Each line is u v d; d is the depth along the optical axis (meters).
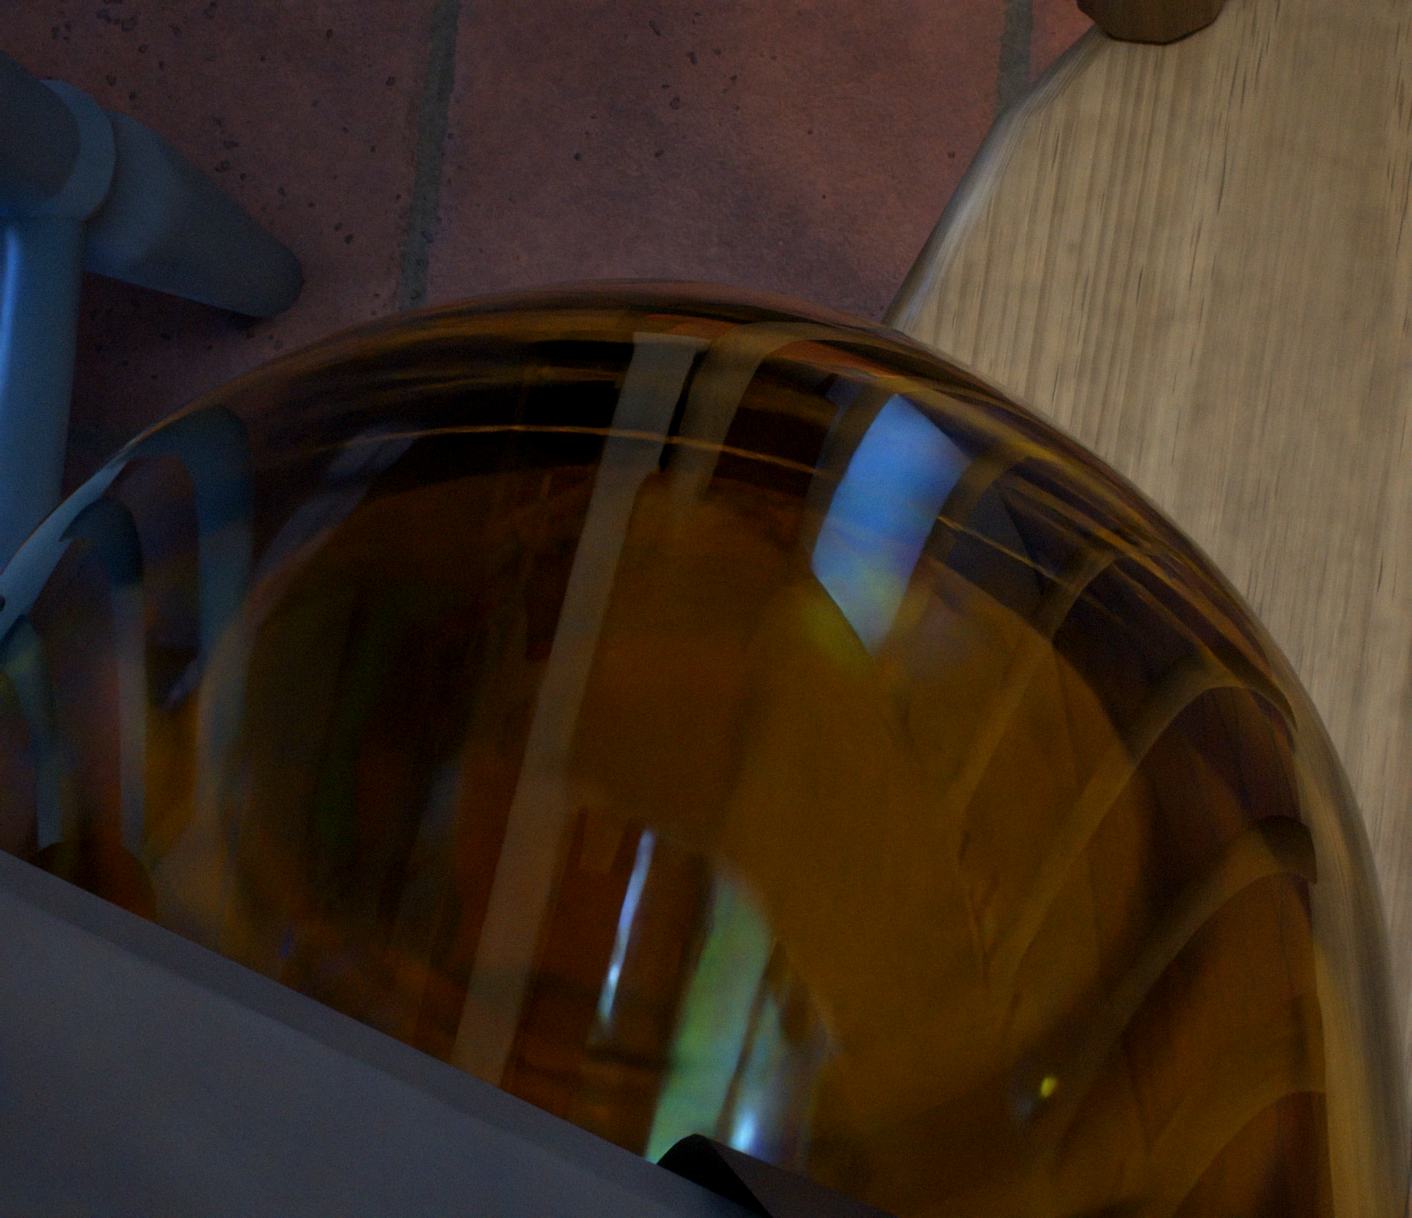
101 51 1.139
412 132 1.126
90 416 1.111
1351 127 0.623
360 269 1.117
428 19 1.135
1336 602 0.603
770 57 1.125
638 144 1.121
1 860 0.113
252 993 0.112
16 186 0.915
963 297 0.620
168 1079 0.104
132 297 1.119
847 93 1.121
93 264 0.985
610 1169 0.113
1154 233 0.620
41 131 0.908
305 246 1.120
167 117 1.132
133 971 0.109
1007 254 0.621
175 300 1.118
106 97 1.135
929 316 0.619
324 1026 0.113
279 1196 0.101
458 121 1.126
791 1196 0.115
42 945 0.108
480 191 1.120
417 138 1.126
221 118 1.131
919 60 1.122
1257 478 0.609
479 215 1.118
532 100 1.126
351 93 1.131
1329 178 0.621
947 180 1.112
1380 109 0.623
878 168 1.114
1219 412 0.612
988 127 1.115
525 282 1.112
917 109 1.118
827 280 1.107
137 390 1.112
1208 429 0.612
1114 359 0.615
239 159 1.128
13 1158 0.096
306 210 1.122
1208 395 0.613
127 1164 0.099
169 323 1.116
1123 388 0.614
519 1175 0.109
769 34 1.127
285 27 1.137
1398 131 0.622
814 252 1.109
